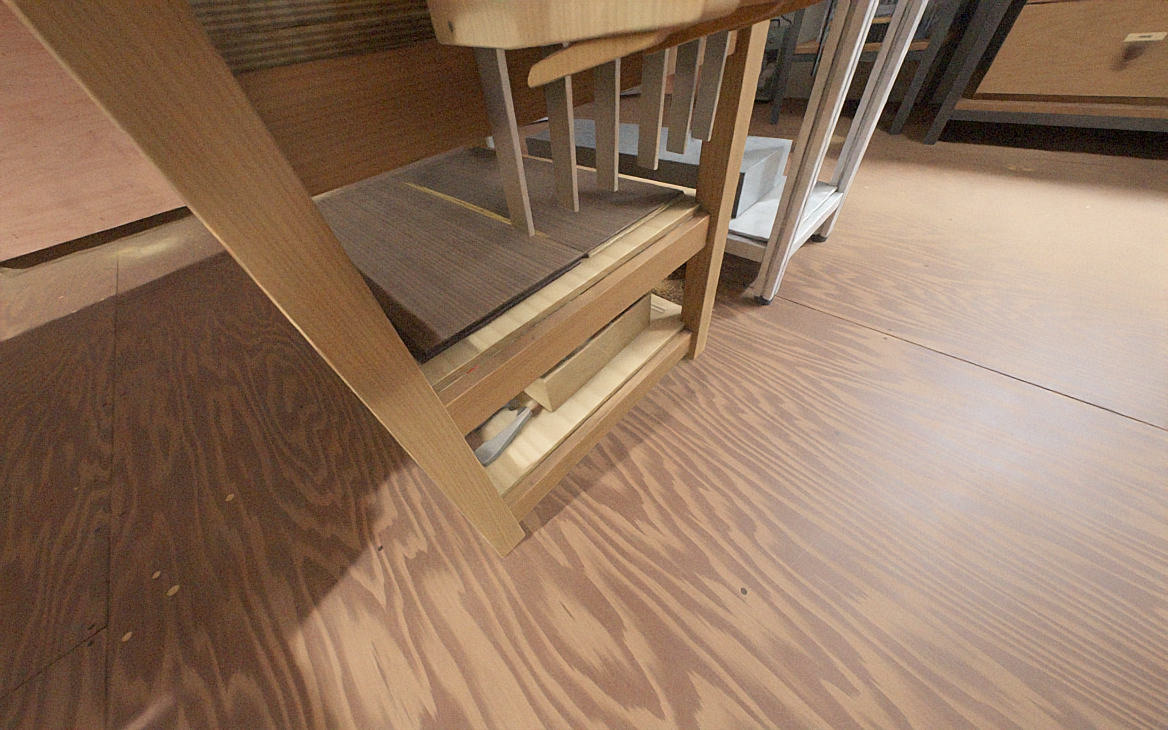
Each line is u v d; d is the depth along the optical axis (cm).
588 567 47.3
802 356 69.3
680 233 47.9
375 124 18.5
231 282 118.0
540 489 50.5
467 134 22.0
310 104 16.4
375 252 48.2
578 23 12.5
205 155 14.1
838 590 42.8
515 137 19.9
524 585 46.6
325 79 16.4
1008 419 55.8
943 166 123.4
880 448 54.6
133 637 47.1
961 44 160.6
